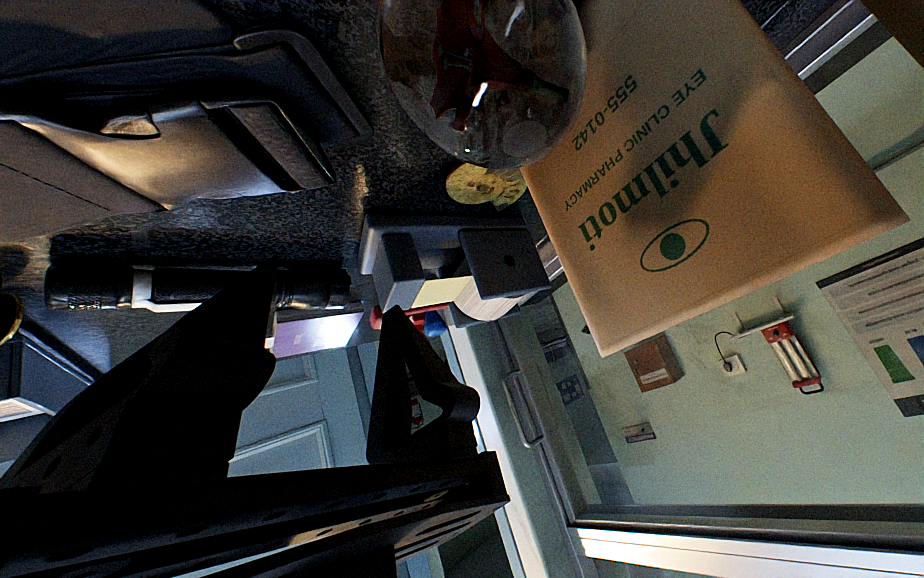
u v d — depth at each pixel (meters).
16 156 0.106
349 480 0.094
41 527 0.050
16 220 0.124
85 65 0.106
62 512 0.052
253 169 0.140
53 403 0.210
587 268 0.165
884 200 0.092
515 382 0.555
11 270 0.160
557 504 0.504
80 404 0.079
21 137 0.102
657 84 0.133
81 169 0.116
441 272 0.312
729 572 0.322
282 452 1.004
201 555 0.077
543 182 0.181
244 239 0.203
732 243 0.118
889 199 0.092
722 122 0.118
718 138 0.119
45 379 0.205
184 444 0.068
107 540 0.055
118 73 0.108
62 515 0.052
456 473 0.131
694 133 0.124
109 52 0.105
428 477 0.118
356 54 0.137
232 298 0.097
